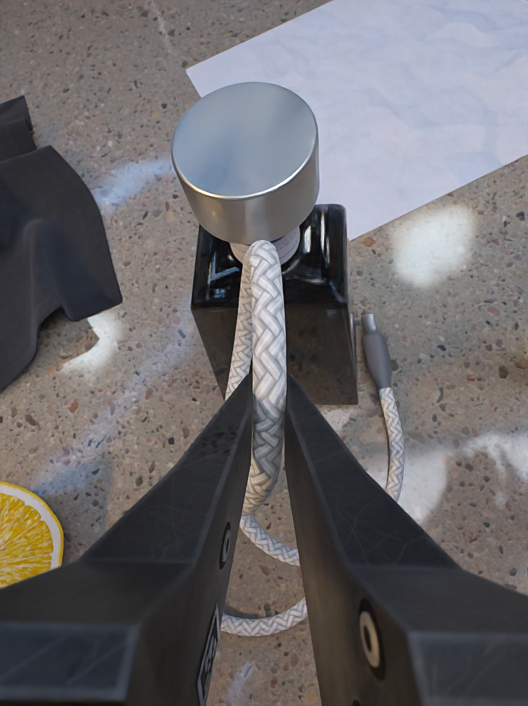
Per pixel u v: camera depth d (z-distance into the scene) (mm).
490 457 259
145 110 382
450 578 61
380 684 53
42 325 326
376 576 61
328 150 342
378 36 374
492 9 368
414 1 382
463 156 326
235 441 91
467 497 254
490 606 51
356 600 60
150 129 374
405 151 334
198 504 76
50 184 357
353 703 64
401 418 273
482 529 248
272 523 263
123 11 426
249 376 115
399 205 320
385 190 325
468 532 248
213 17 408
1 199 352
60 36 426
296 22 391
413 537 70
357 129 346
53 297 300
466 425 267
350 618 64
